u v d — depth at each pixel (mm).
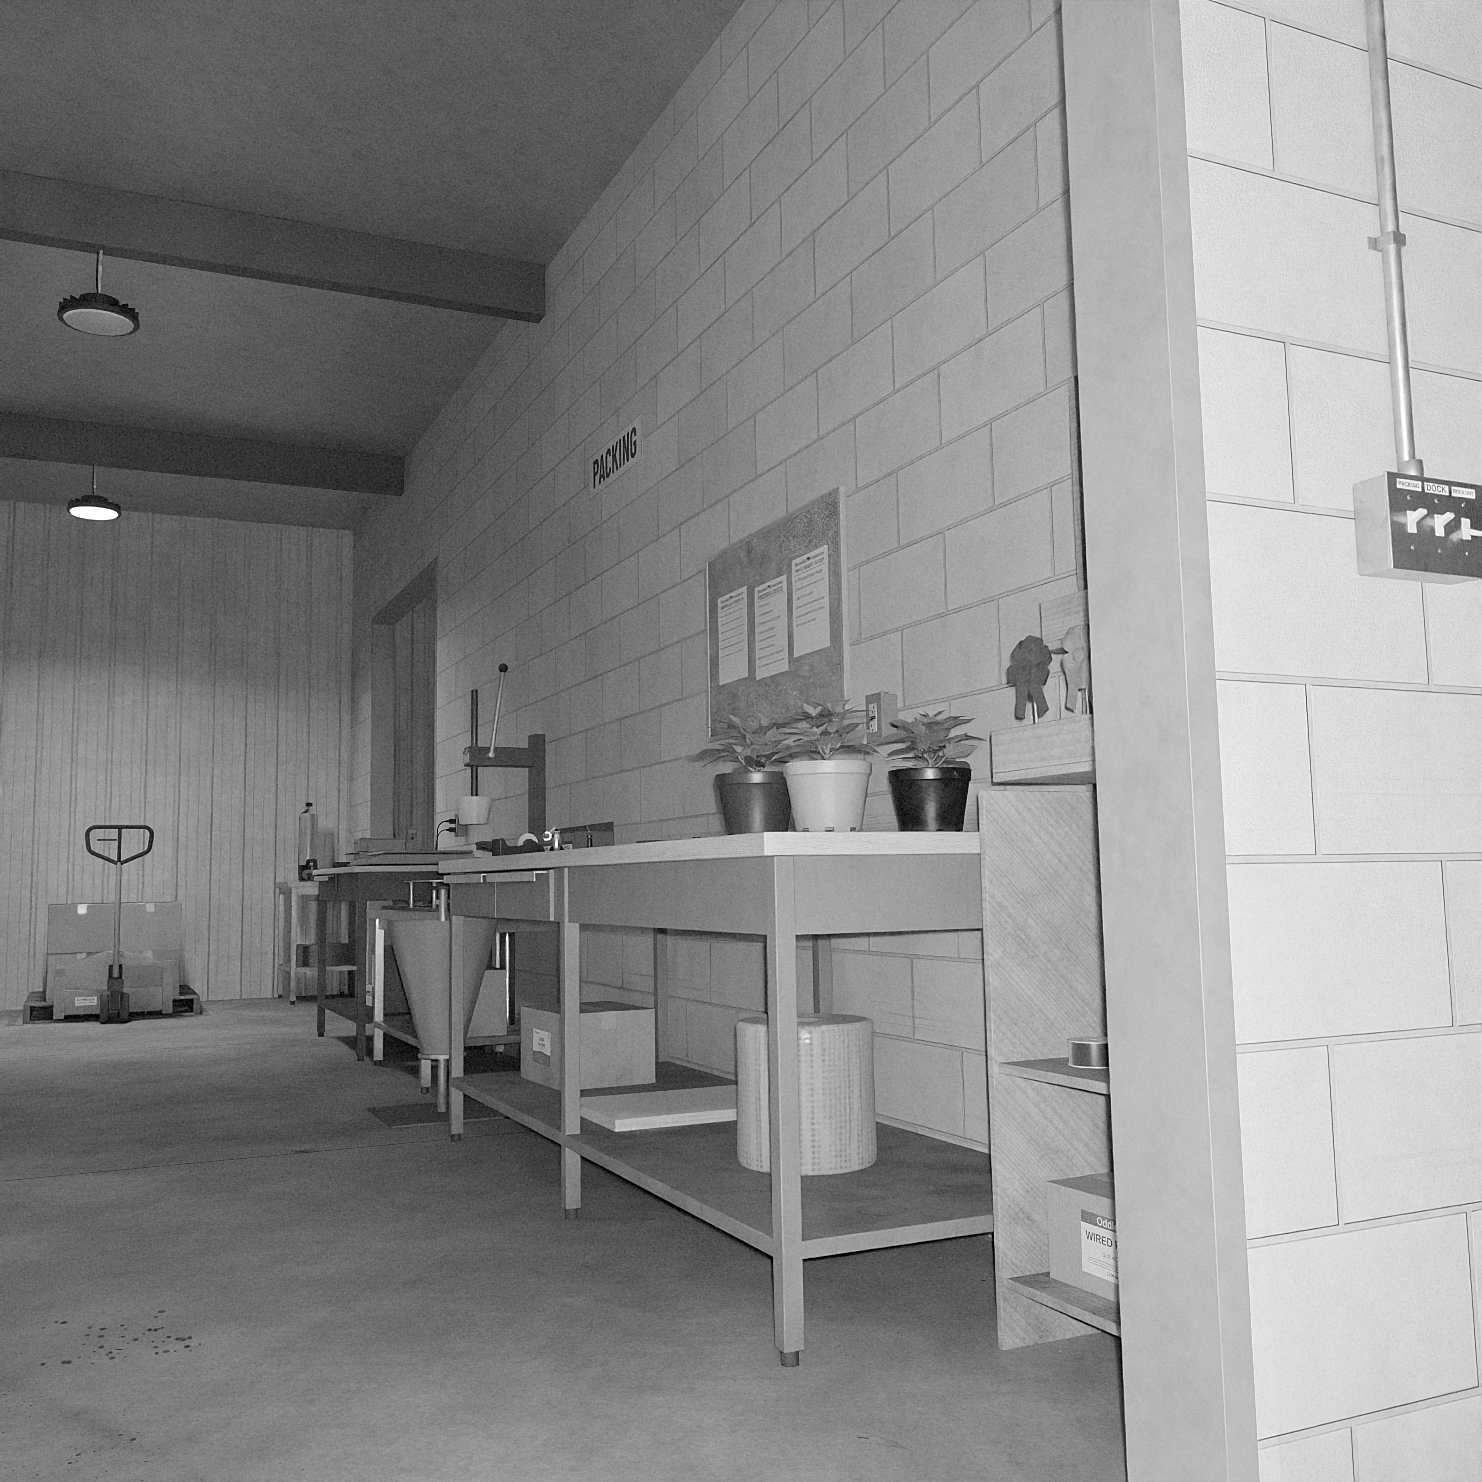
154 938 8986
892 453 3557
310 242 5903
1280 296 1647
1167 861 1538
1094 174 1686
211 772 10370
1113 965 1614
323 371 7608
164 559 10404
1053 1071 2294
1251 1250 1481
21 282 6435
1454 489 1663
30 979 9731
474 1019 5575
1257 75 1669
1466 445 1759
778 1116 2337
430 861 6724
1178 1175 1509
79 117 5074
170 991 8865
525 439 6623
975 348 3233
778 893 2374
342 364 7511
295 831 10596
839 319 3834
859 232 3746
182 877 10229
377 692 10046
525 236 6066
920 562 3422
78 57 4710
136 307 6732
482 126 5181
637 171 5329
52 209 5488
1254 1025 1514
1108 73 1667
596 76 4873
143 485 9683
